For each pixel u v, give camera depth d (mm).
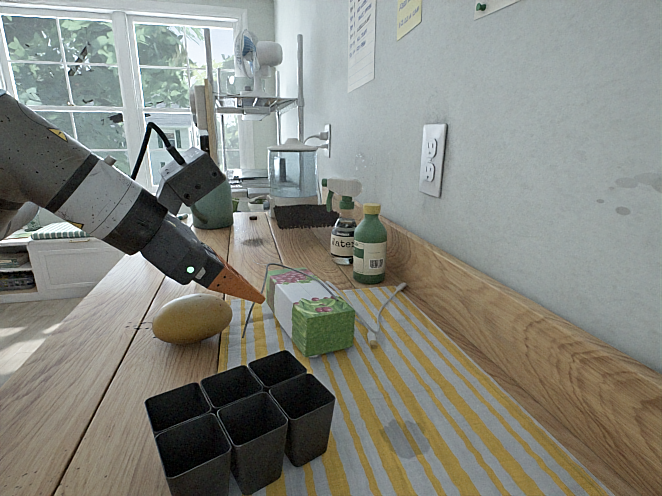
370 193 899
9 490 265
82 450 301
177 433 255
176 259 326
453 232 551
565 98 348
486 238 476
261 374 337
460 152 521
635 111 286
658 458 253
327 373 404
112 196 307
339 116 1132
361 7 878
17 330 2107
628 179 295
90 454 297
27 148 268
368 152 896
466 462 293
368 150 895
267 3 2710
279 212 951
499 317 411
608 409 289
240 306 556
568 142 348
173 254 327
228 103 1774
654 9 268
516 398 368
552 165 368
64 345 451
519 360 384
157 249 329
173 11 2576
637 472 268
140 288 622
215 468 232
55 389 373
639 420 265
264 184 1668
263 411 293
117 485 271
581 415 313
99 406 351
